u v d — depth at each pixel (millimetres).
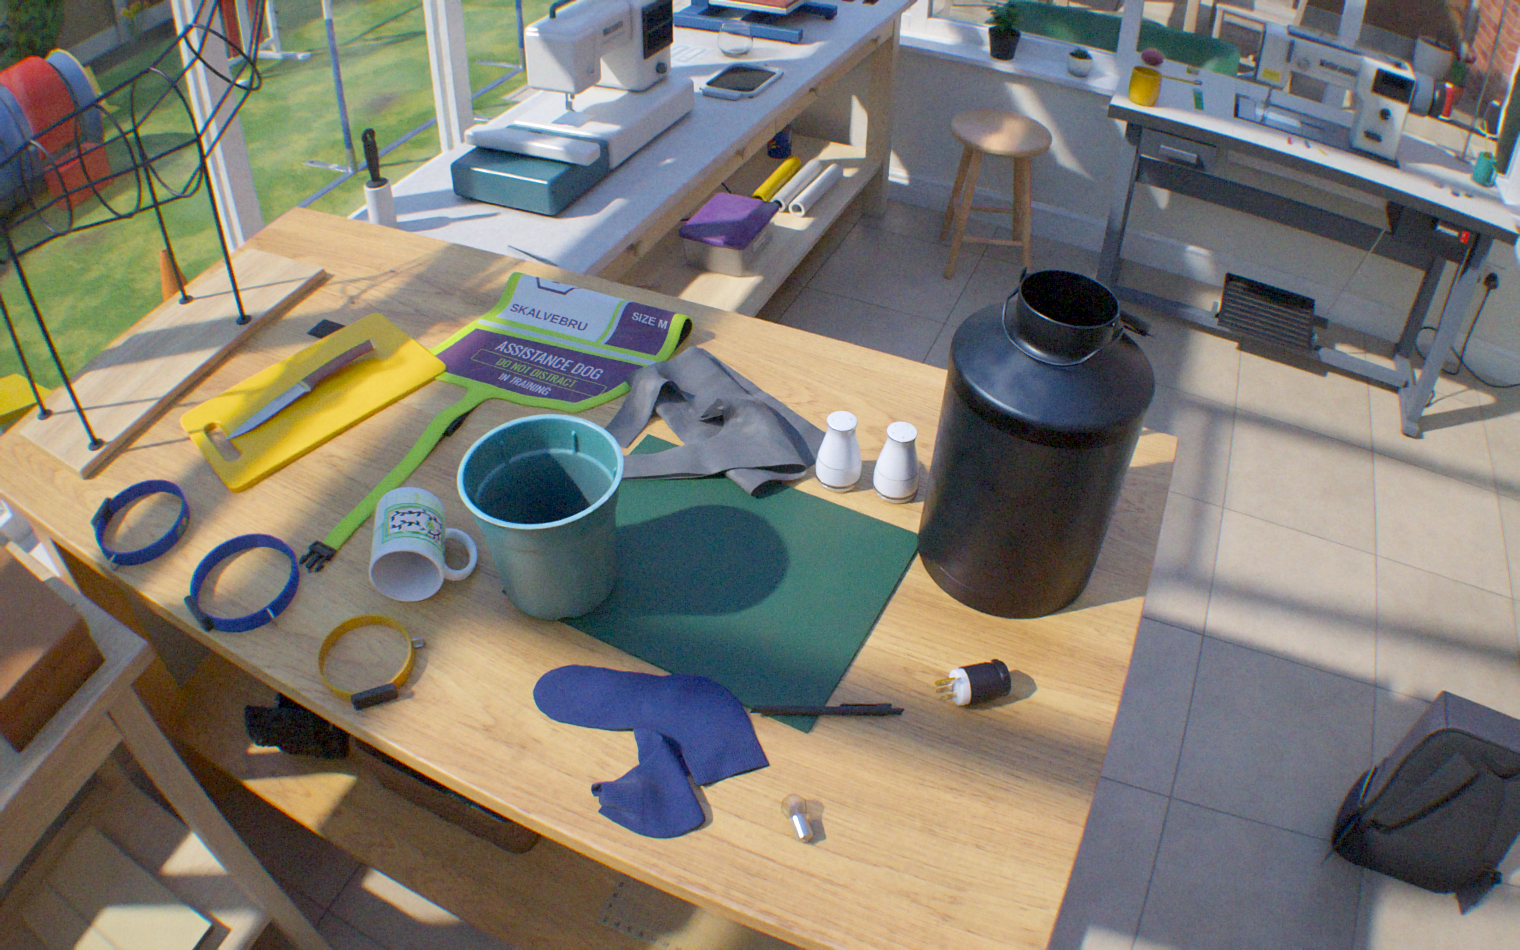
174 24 5837
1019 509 971
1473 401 2902
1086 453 920
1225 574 2332
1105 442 915
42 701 903
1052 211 3440
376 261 1592
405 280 1547
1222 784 1894
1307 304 2974
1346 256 3062
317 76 4740
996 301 3184
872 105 3307
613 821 883
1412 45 5826
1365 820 1628
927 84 3357
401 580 1078
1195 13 4681
